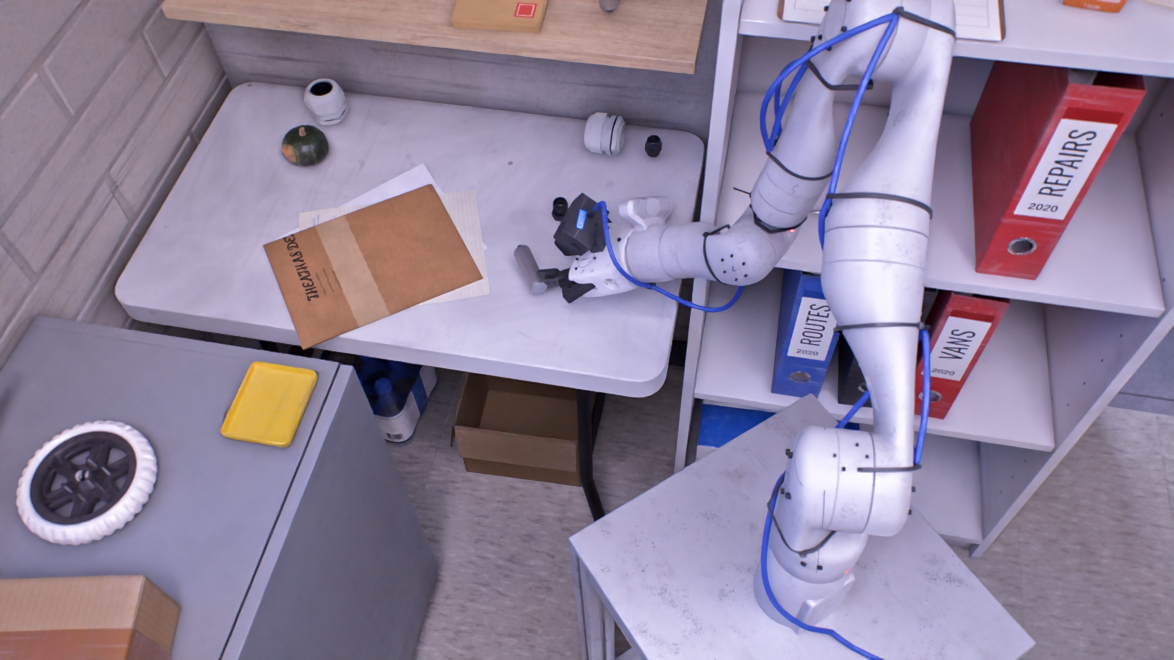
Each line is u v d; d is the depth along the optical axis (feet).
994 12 3.194
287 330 4.539
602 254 4.164
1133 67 3.090
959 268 4.143
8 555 3.635
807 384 5.091
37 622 3.152
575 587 4.164
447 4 4.014
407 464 6.741
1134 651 5.865
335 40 5.170
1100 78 3.625
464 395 6.315
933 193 4.393
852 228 2.769
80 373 4.098
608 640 4.654
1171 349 7.093
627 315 4.509
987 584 6.129
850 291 2.761
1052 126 3.422
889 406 2.738
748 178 4.481
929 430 5.103
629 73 4.961
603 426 6.867
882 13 2.750
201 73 5.302
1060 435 4.959
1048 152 3.520
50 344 4.190
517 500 6.559
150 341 4.183
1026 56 3.134
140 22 4.735
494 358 4.394
